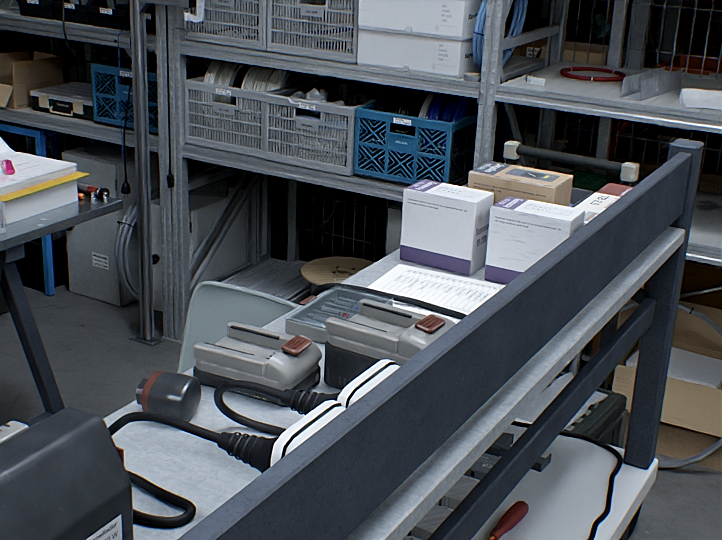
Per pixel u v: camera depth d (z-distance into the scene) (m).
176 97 3.859
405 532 0.833
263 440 0.781
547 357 1.110
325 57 3.528
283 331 1.142
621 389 3.517
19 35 4.776
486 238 1.343
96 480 0.703
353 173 3.602
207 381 1.008
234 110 3.777
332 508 0.728
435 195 1.316
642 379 1.642
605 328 2.955
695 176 1.529
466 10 3.241
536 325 1.045
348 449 0.731
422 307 1.216
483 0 3.238
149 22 3.880
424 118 3.419
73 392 3.770
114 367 3.967
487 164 1.384
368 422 0.750
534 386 1.054
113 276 4.467
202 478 0.863
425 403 0.836
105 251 4.451
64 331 4.249
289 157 3.703
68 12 4.059
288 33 3.716
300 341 0.998
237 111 3.776
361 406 0.755
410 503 0.843
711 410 3.392
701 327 3.663
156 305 4.474
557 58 3.697
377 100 3.609
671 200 1.458
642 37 5.381
